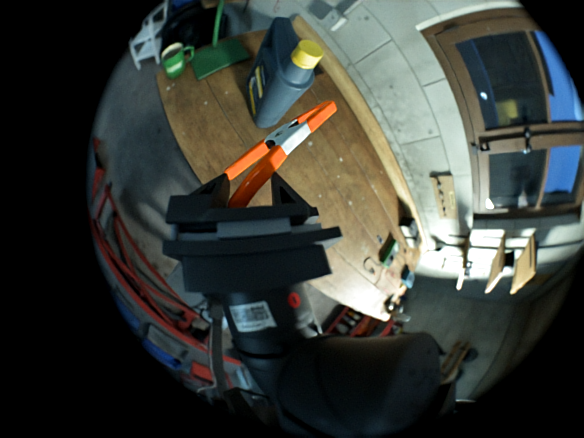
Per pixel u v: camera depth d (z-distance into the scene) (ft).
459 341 2.298
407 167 2.201
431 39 0.907
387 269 2.414
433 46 0.962
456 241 2.431
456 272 3.103
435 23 0.712
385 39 1.084
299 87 0.715
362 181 2.066
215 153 0.967
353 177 1.960
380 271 2.275
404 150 2.037
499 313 1.904
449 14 0.472
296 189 1.458
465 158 1.455
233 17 1.374
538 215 0.836
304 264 0.216
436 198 2.141
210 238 0.177
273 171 0.381
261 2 1.011
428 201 2.346
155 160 1.678
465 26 0.504
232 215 0.198
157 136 1.653
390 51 1.173
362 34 1.157
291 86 0.683
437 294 5.149
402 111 1.655
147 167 1.478
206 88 0.833
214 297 0.854
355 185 1.975
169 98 0.565
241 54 0.976
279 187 0.366
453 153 1.543
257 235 0.209
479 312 2.802
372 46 1.230
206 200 0.186
